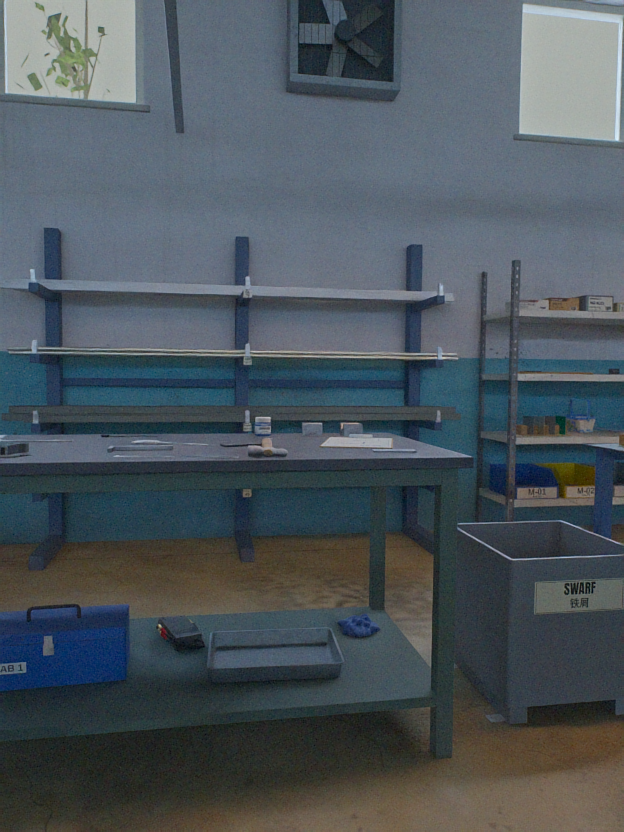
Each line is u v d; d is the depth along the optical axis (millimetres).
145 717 1701
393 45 4225
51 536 4031
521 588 1982
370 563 2525
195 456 1717
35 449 1863
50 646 1848
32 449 1862
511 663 1992
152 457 1700
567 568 2004
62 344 4106
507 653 1996
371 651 2126
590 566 2017
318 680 1918
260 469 1673
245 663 2024
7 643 1827
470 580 2262
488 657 2122
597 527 2647
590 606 2025
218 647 2140
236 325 4191
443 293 4294
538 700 2015
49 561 3733
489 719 2048
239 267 4171
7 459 1634
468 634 2279
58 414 3819
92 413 3901
